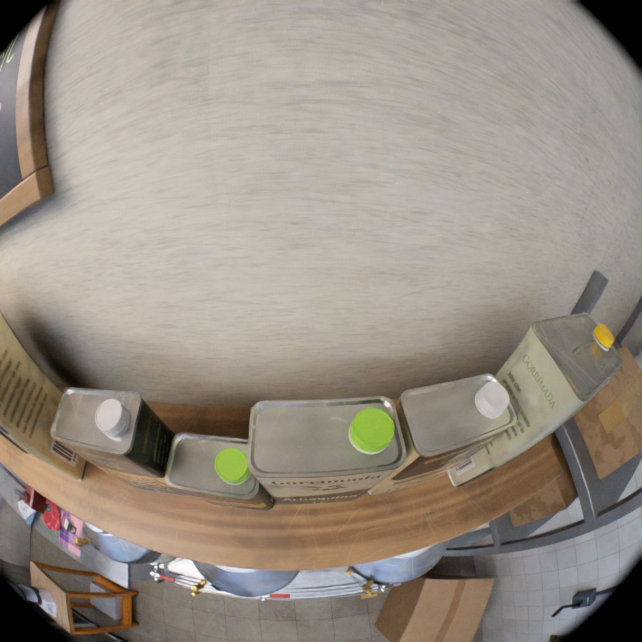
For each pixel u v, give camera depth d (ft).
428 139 0.500
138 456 0.509
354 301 0.838
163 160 0.481
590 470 0.660
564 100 0.309
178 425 1.114
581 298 0.916
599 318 1.141
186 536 0.698
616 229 0.612
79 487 0.693
